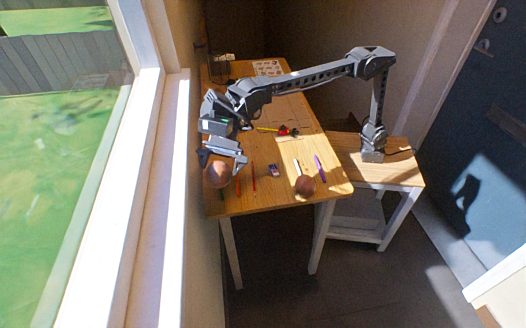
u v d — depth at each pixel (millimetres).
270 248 1593
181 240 481
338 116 2730
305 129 1178
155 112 715
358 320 1329
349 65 805
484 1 1260
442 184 1747
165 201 541
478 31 1352
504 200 1354
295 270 1502
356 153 1282
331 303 1383
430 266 1526
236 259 1181
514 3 1189
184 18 1273
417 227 1704
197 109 1300
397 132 1795
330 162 1035
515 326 1172
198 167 1046
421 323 1322
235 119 708
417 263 1537
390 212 1782
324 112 3104
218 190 932
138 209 501
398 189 1182
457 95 1544
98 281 381
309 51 3332
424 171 1896
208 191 929
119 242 424
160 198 546
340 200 1538
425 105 1648
